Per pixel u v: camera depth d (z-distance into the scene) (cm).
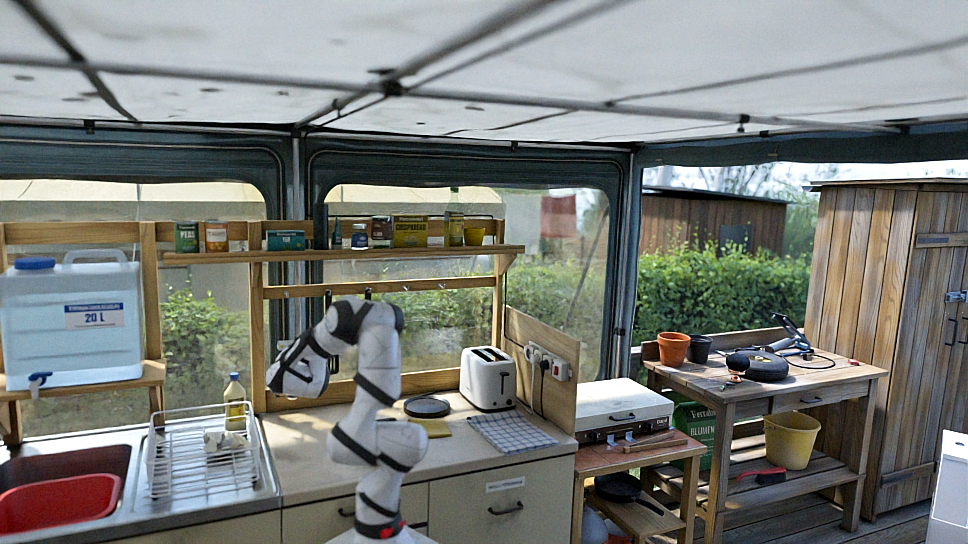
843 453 343.8
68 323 185.2
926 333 322.8
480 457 207.6
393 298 512.0
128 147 211.8
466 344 527.4
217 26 80.1
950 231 317.2
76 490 192.2
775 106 139.5
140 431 217.5
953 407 344.2
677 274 619.2
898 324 314.9
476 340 550.5
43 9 70.1
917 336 320.0
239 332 467.1
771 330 350.1
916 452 336.4
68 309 184.7
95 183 521.5
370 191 604.8
